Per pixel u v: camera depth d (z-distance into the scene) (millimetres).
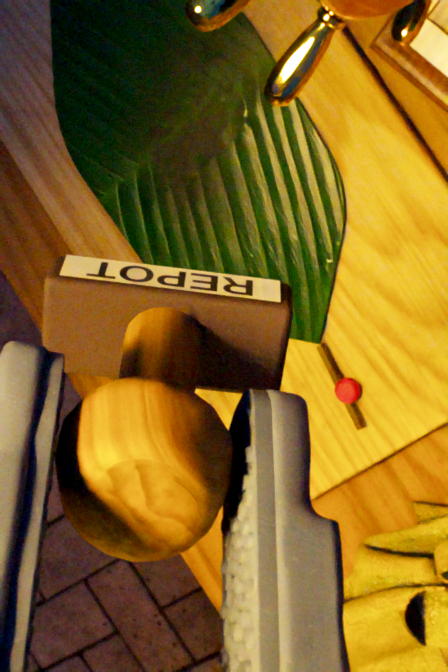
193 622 1625
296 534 160
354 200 381
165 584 1634
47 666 1801
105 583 1690
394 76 372
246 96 389
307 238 390
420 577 379
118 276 209
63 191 438
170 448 162
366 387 395
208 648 1624
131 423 163
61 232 443
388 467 406
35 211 457
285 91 232
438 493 399
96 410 168
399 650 414
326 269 389
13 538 147
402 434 392
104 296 207
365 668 427
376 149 373
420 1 263
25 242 463
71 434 169
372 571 396
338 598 155
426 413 386
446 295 373
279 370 214
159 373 188
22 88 437
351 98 373
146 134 411
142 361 192
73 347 213
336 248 386
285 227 393
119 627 1698
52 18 420
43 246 459
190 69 397
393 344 386
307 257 392
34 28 428
